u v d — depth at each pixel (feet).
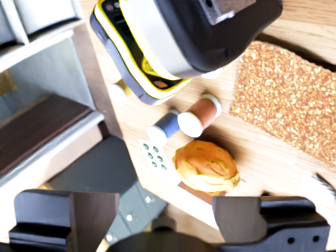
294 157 0.903
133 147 1.710
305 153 0.844
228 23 0.443
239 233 0.438
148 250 0.246
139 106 1.374
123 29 0.848
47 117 9.145
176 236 0.276
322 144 0.777
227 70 0.881
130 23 0.427
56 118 8.952
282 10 0.599
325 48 0.622
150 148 1.557
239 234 0.438
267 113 0.855
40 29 6.037
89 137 8.817
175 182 1.616
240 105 0.908
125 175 7.623
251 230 0.394
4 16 4.765
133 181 7.388
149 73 0.845
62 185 7.658
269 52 0.712
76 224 0.387
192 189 1.338
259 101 0.848
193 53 0.389
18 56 6.095
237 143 1.059
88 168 8.098
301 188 0.963
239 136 1.028
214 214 0.577
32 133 8.449
